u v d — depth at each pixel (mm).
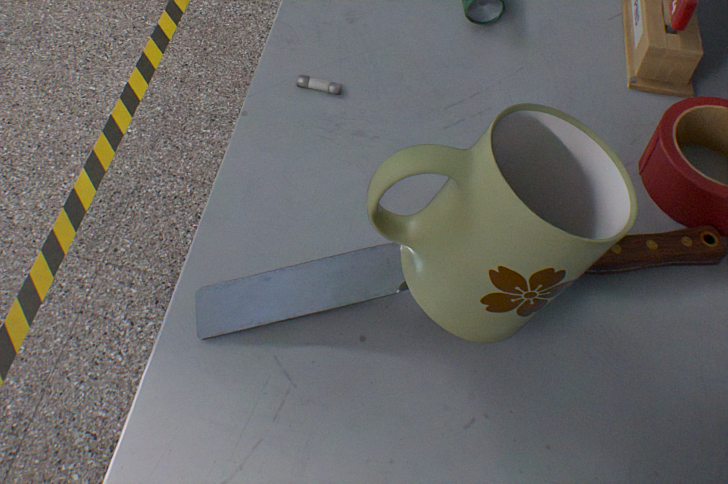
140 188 1643
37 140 1719
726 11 775
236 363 523
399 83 697
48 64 1872
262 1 2045
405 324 545
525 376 523
